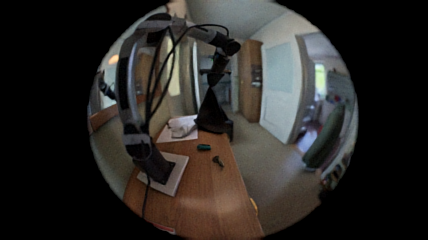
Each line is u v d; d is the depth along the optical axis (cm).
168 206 8.3
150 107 11.1
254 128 186.8
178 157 23.9
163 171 16.2
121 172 8.6
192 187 15.4
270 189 59.2
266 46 110.2
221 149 29.4
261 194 56.2
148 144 12.1
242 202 11.4
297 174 64.5
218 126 42.8
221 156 26.3
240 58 188.1
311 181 43.2
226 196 13.4
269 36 97.8
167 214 5.8
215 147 30.5
